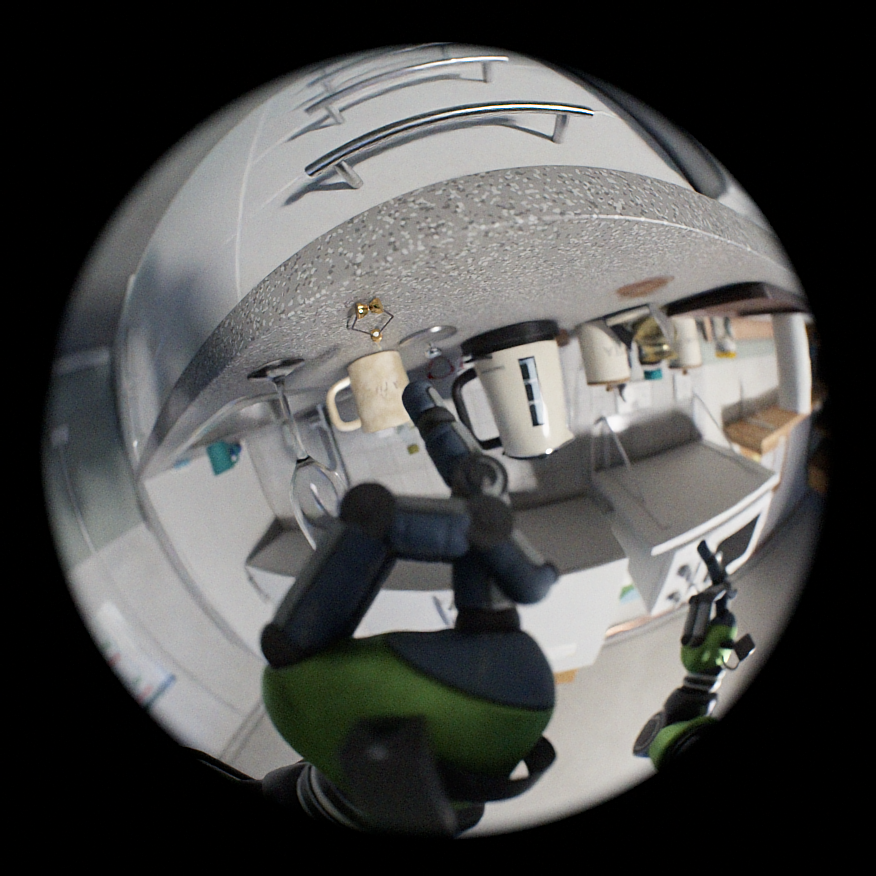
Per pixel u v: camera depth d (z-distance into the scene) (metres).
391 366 0.280
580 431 0.651
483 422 0.708
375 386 0.274
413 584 0.561
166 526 0.475
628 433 0.615
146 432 0.298
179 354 0.189
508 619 0.054
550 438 0.370
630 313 0.270
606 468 0.653
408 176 0.098
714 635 0.069
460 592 0.062
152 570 0.528
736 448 0.485
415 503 0.066
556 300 0.208
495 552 0.059
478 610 0.057
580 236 0.079
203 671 0.478
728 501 0.259
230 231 0.129
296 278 0.095
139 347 0.239
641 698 0.396
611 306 0.254
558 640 0.509
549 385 0.344
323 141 0.086
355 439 0.812
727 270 0.061
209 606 0.606
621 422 0.612
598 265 0.116
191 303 0.164
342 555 0.054
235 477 0.874
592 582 0.430
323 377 0.311
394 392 0.282
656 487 0.460
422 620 0.570
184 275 0.157
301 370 0.225
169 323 0.184
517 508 0.760
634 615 0.806
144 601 0.383
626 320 0.287
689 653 0.082
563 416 0.380
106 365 0.362
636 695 0.433
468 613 0.058
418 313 0.176
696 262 0.074
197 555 0.572
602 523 0.544
